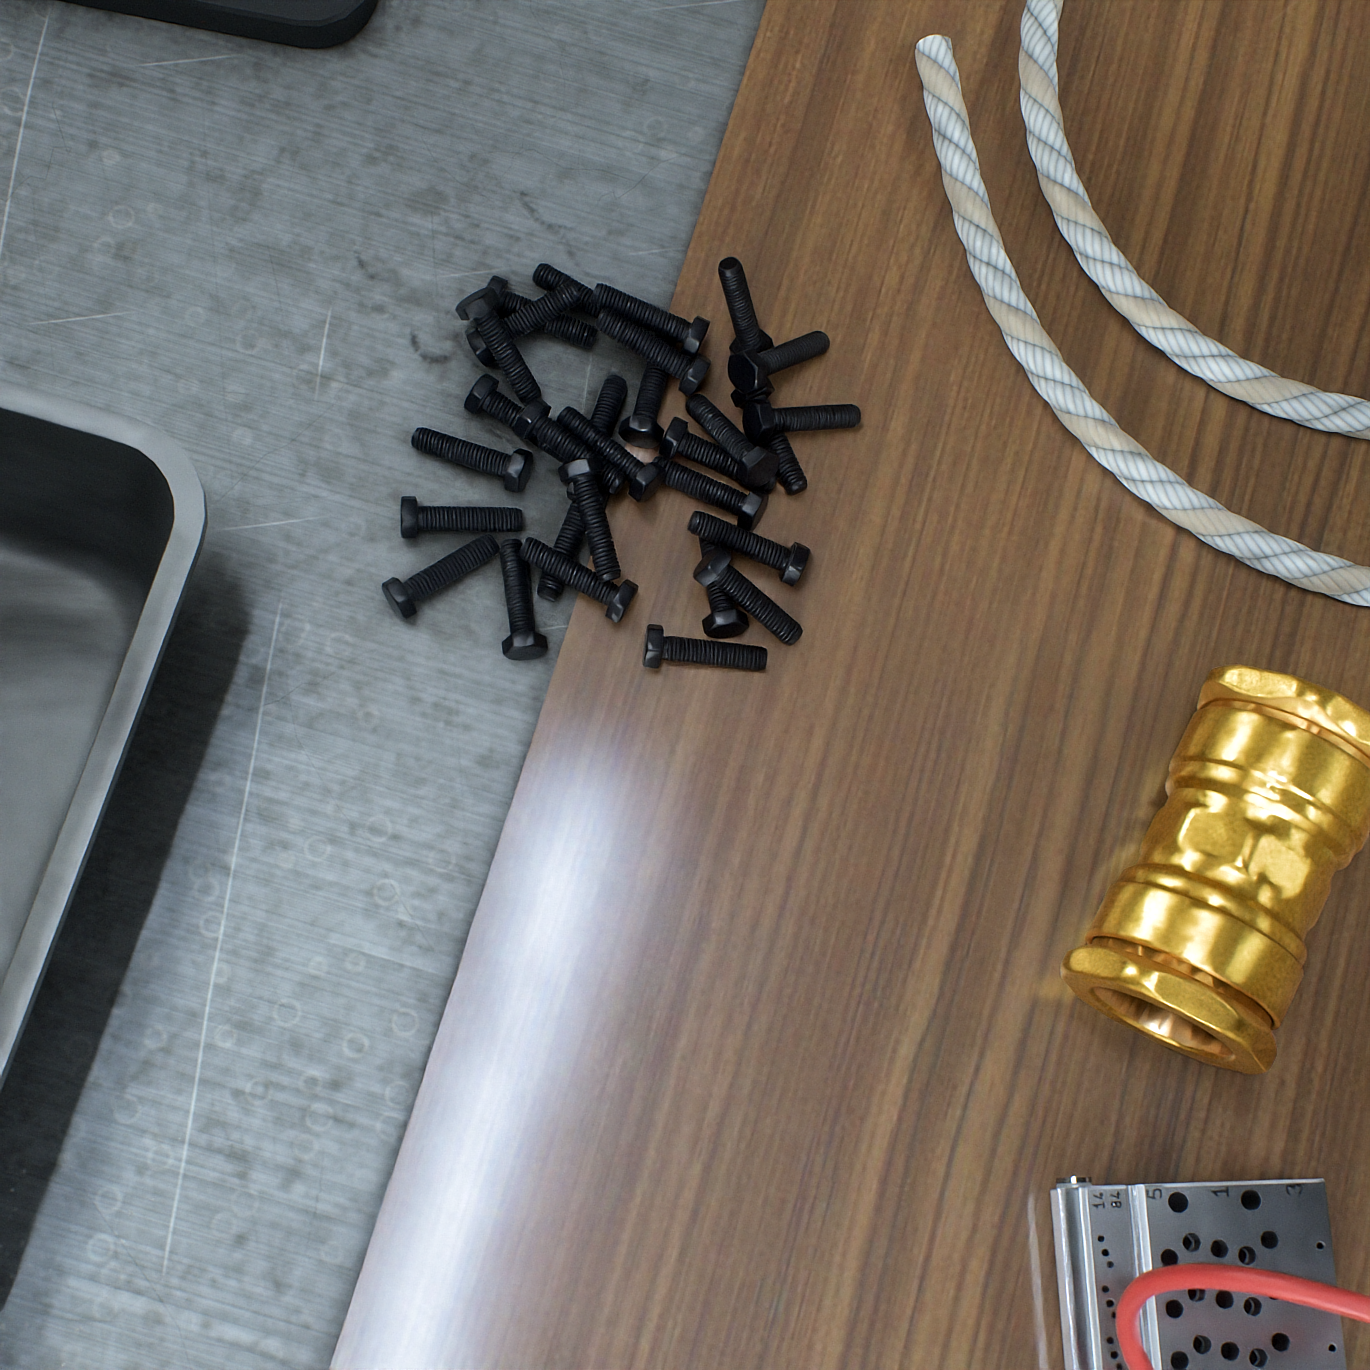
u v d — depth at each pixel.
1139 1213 0.484
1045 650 0.538
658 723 0.531
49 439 0.492
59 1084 0.508
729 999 0.515
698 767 0.528
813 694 0.534
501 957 0.516
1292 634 0.541
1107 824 0.528
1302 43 0.581
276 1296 0.498
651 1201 0.503
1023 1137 0.510
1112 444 0.542
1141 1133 0.511
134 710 0.469
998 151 0.571
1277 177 0.571
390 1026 0.514
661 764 0.528
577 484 0.526
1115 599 0.542
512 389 0.553
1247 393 0.548
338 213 0.564
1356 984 0.521
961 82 0.575
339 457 0.548
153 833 0.523
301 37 0.569
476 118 0.571
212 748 0.529
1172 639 0.540
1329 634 0.542
